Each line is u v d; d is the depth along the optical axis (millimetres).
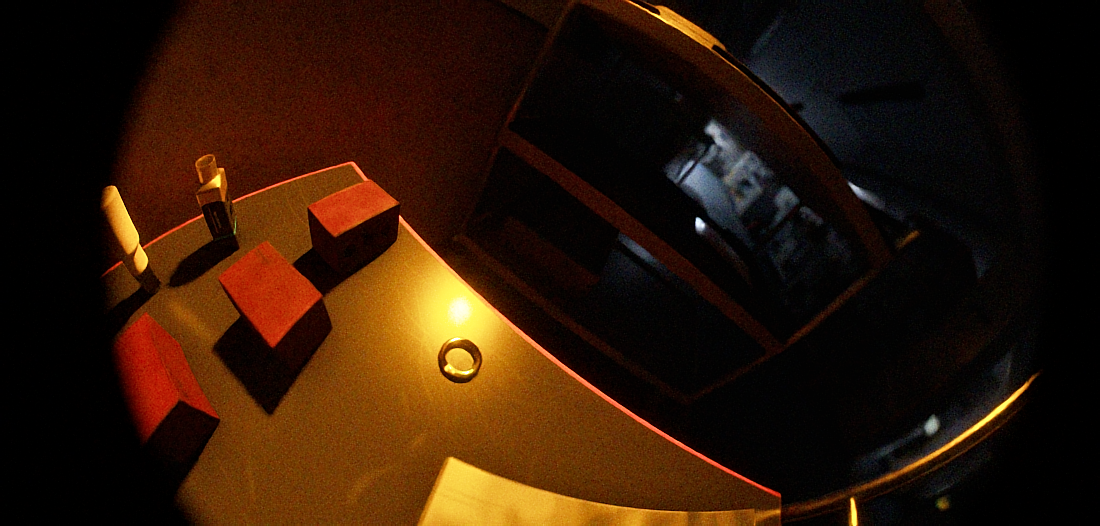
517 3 336
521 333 259
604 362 913
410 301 213
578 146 720
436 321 215
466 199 755
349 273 191
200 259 85
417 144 437
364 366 152
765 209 5510
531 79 463
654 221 522
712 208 4396
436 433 151
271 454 67
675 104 1419
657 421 826
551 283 779
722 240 744
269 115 154
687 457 235
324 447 96
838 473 1040
